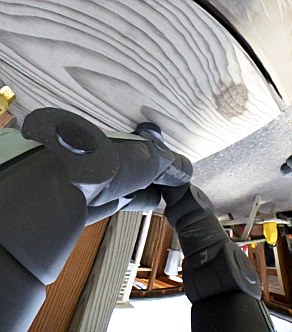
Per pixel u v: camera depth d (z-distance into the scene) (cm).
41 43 8.8
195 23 5.4
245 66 5.7
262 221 85.5
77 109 13.5
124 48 7.6
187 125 10.2
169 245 326.5
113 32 7.1
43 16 7.2
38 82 12.1
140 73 8.5
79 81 10.5
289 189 93.1
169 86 8.4
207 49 6.0
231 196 141.9
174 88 8.4
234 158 84.8
